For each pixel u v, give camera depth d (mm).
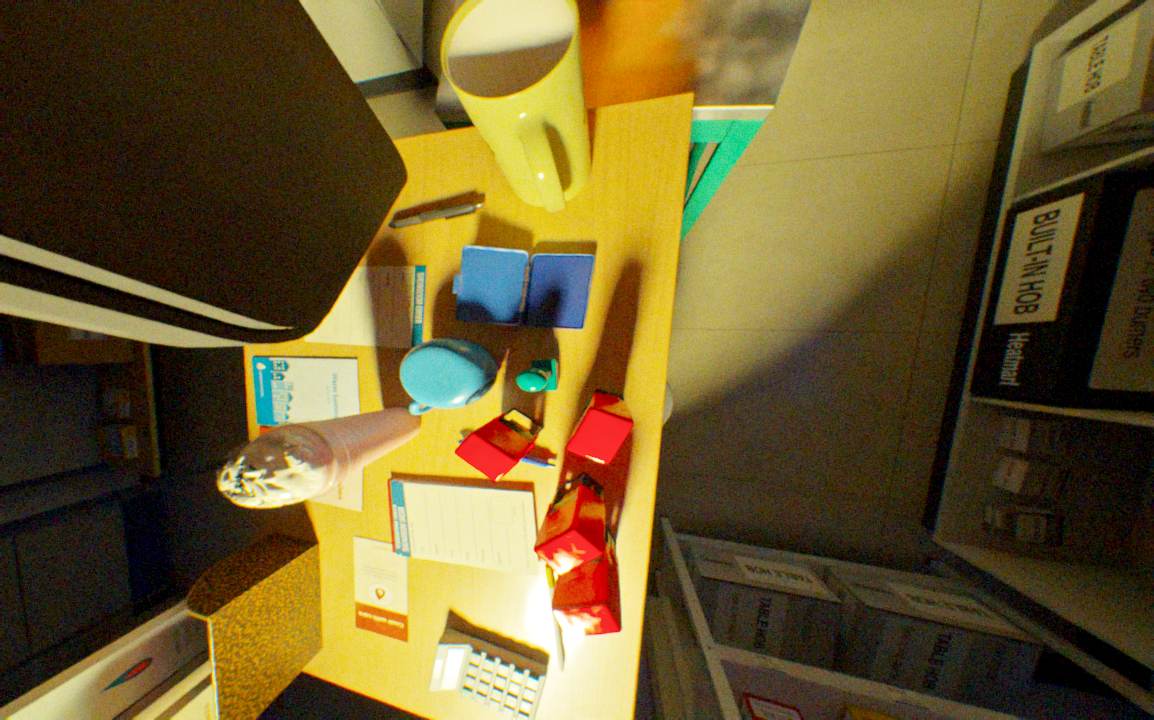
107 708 255
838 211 825
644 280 263
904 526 853
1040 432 670
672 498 1003
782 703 527
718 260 906
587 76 292
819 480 894
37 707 222
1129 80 551
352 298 339
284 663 353
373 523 362
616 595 219
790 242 858
